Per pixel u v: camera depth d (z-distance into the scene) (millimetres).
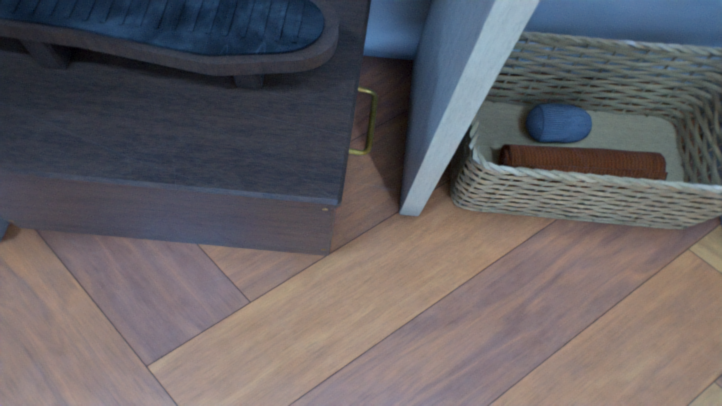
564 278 694
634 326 671
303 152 459
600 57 701
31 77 477
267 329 643
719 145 712
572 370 643
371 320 655
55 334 627
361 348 639
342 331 647
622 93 837
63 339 625
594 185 602
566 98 787
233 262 678
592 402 628
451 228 717
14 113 459
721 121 717
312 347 636
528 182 615
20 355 615
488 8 356
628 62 706
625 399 632
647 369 649
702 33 743
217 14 430
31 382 603
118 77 483
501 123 791
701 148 744
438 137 511
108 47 422
